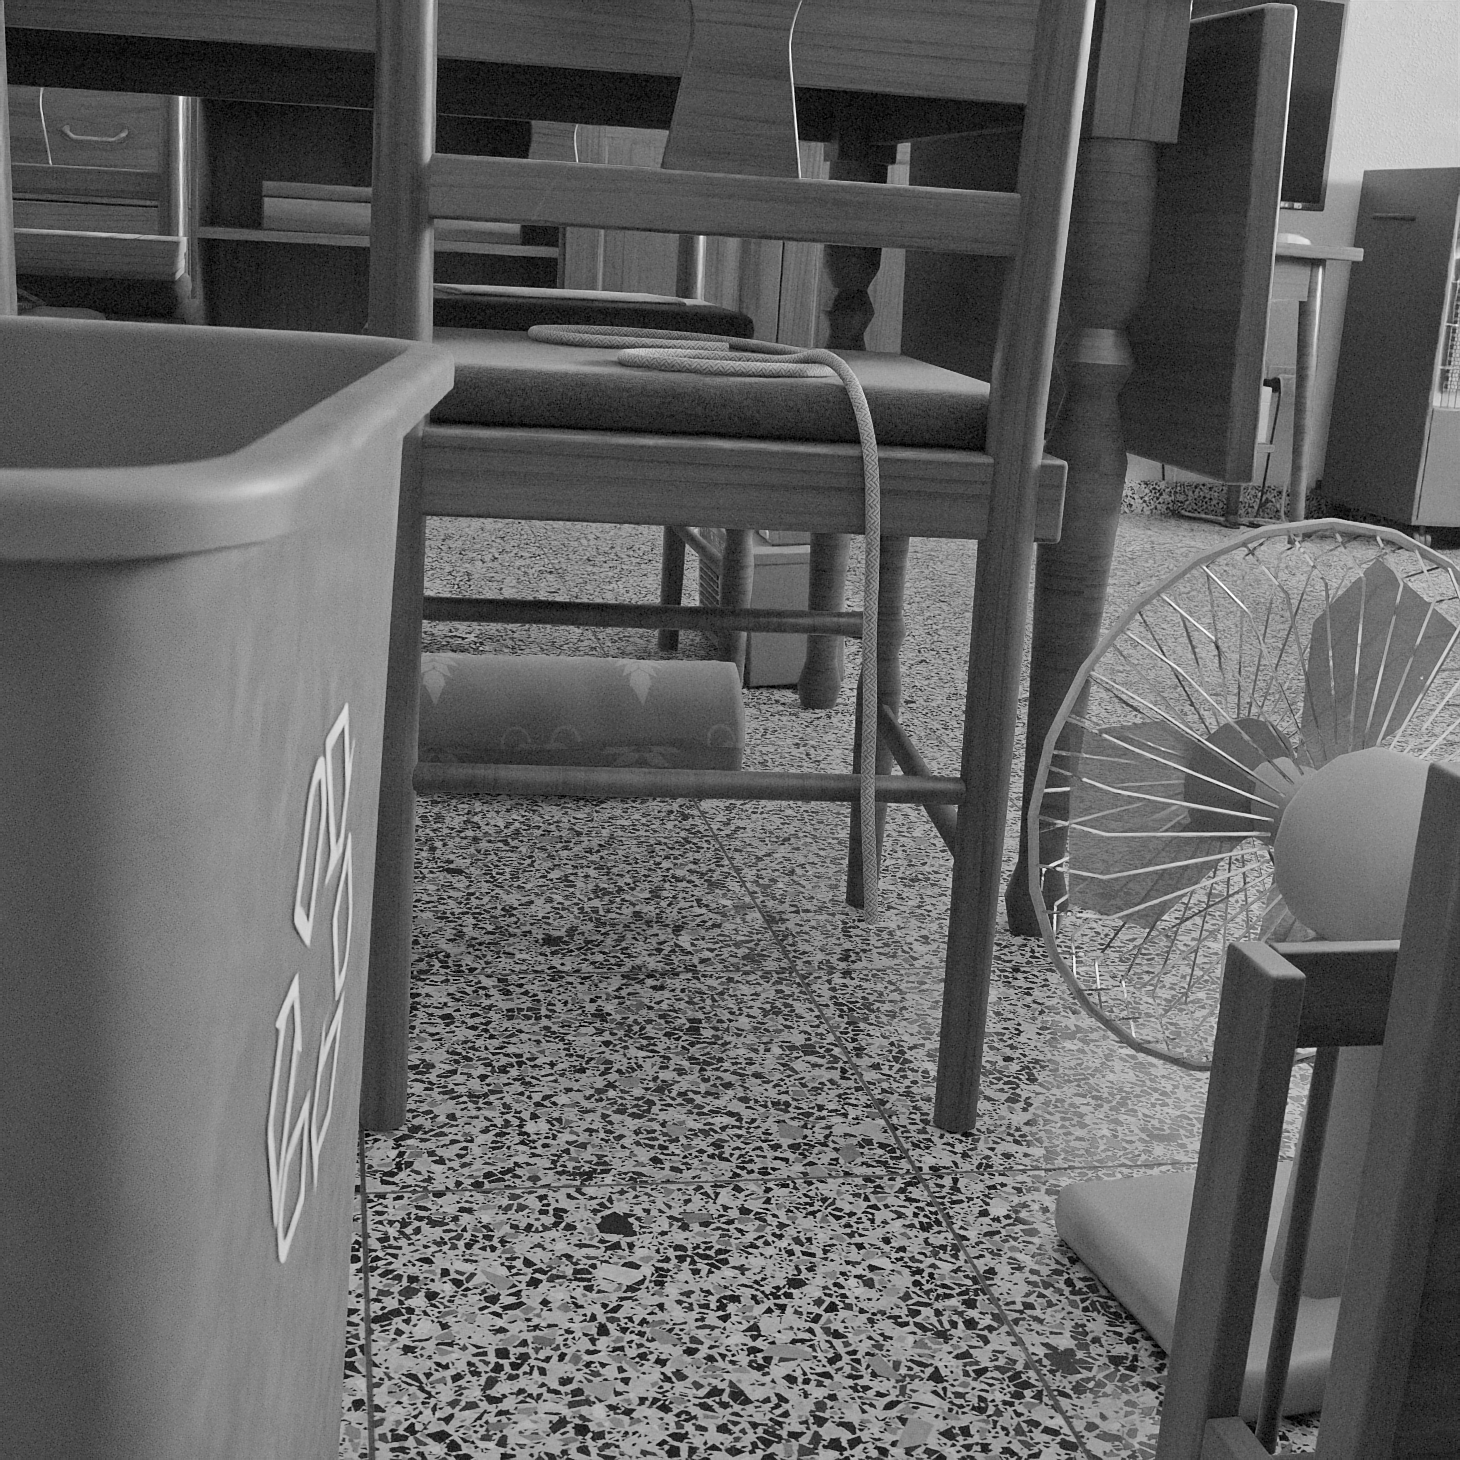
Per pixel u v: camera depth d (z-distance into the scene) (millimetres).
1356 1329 623
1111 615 3030
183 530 295
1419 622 1008
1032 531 1142
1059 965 990
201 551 299
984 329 1993
